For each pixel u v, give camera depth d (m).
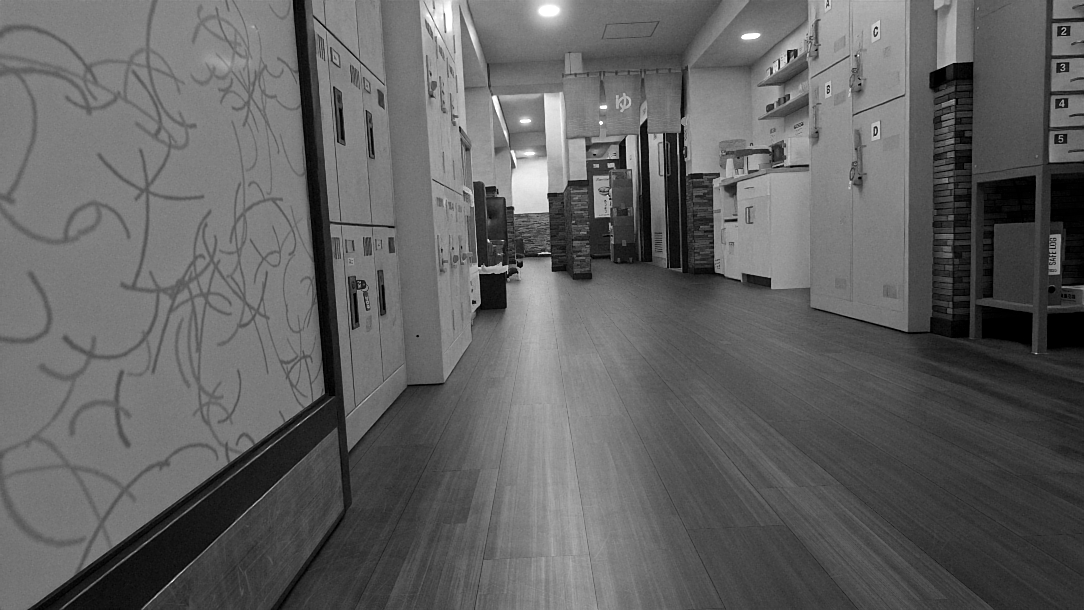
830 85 3.357
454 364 2.485
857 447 1.404
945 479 1.210
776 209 4.915
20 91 0.493
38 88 0.511
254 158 0.895
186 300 0.708
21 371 0.481
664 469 1.330
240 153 0.854
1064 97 2.148
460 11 4.782
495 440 1.576
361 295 1.693
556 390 2.056
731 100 6.827
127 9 0.629
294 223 1.030
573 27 6.053
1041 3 2.141
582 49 6.786
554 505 1.179
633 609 0.842
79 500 0.533
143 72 0.650
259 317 0.887
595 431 1.609
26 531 0.478
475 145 7.234
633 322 3.518
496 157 11.995
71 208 0.540
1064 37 2.129
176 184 0.699
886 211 2.879
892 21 2.758
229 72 0.834
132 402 0.607
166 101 0.688
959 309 2.610
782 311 3.668
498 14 5.603
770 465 1.323
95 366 0.560
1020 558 0.920
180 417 0.685
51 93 0.524
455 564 0.982
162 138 0.677
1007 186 2.565
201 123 0.758
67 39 0.545
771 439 1.484
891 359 2.270
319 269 1.116
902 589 0.857
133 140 0.628
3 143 0.475
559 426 1.666
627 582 0.907
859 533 1.017
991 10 2.372
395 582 0.938
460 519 1.139
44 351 0.504
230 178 0.823
